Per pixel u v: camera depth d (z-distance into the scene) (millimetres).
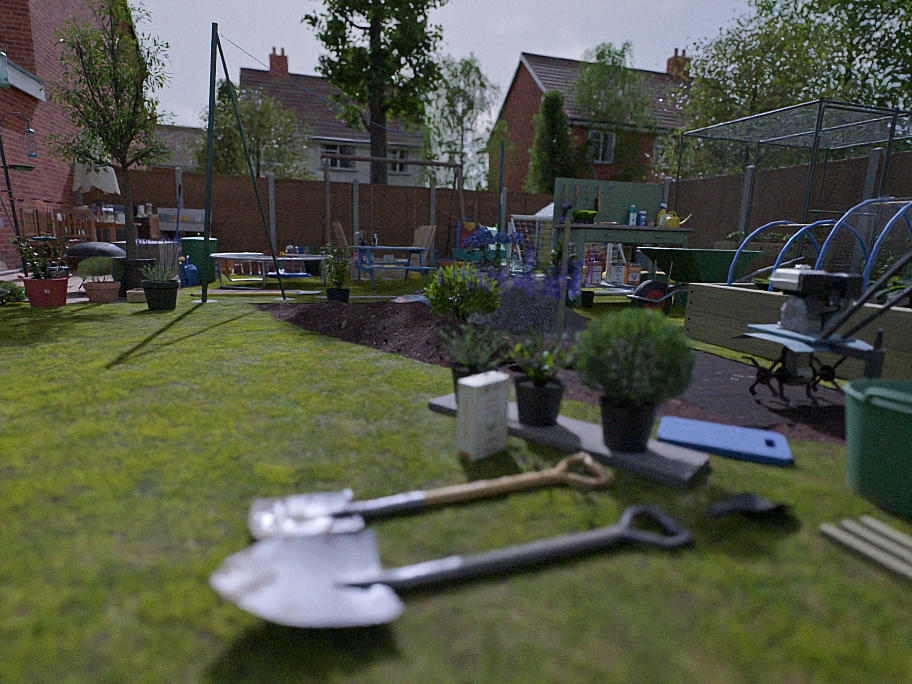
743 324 3460
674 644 920
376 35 12715
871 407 1405
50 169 9303
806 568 1149
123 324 3769
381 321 3634
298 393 2253
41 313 4110
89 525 1230
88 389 2233
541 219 6961
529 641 910
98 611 956
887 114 4807
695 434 1853
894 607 1032
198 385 2355
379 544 1190
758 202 8083
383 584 1004
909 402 1292
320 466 1553
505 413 1727
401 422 1961
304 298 5488
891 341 2613
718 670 866
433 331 3080
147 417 1941
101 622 924
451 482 1501
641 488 1491
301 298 5530
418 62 13176
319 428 1881
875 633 953
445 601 1008
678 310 5486
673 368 1555
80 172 8275
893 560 1140
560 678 841
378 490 1441
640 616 986
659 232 5738
